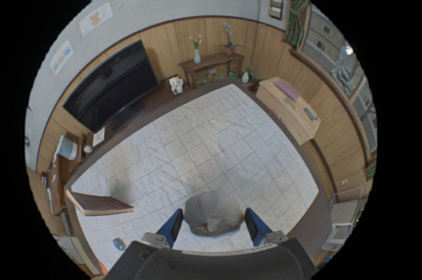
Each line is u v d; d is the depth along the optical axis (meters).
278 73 1.091
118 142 0.462
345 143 0.459
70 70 0.276
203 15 0.555
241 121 0.456
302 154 0.366
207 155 0.406
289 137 0.407
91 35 0.209
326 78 0.446
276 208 0.294
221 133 0.439
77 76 0.379
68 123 0.566
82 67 0.369
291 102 0.762
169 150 0.424
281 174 0.346
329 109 0.609
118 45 0.474
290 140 0.401
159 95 0.887
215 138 0.432
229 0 0.404
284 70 0.972
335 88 0.388
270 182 0.340
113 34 0.357
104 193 0.351
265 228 0.052
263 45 0.972
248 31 0.855
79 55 0.260
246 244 0.248
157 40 0.641
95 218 0.284
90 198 0.201
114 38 0.395
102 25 0.208
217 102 0.510
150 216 0.318
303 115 0.742
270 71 1.192
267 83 0.931
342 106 0.396
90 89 0.433
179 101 0.533
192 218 0.079
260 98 1.071
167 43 0.715
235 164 0.383
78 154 0.664
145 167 0.401
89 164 0.420
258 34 0.886
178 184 0.368
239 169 0.374
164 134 0.457
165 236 0.051
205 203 0.084
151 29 0.518
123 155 0.429
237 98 0.515
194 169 0.387
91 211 0.139
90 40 0.241
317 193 0.272
